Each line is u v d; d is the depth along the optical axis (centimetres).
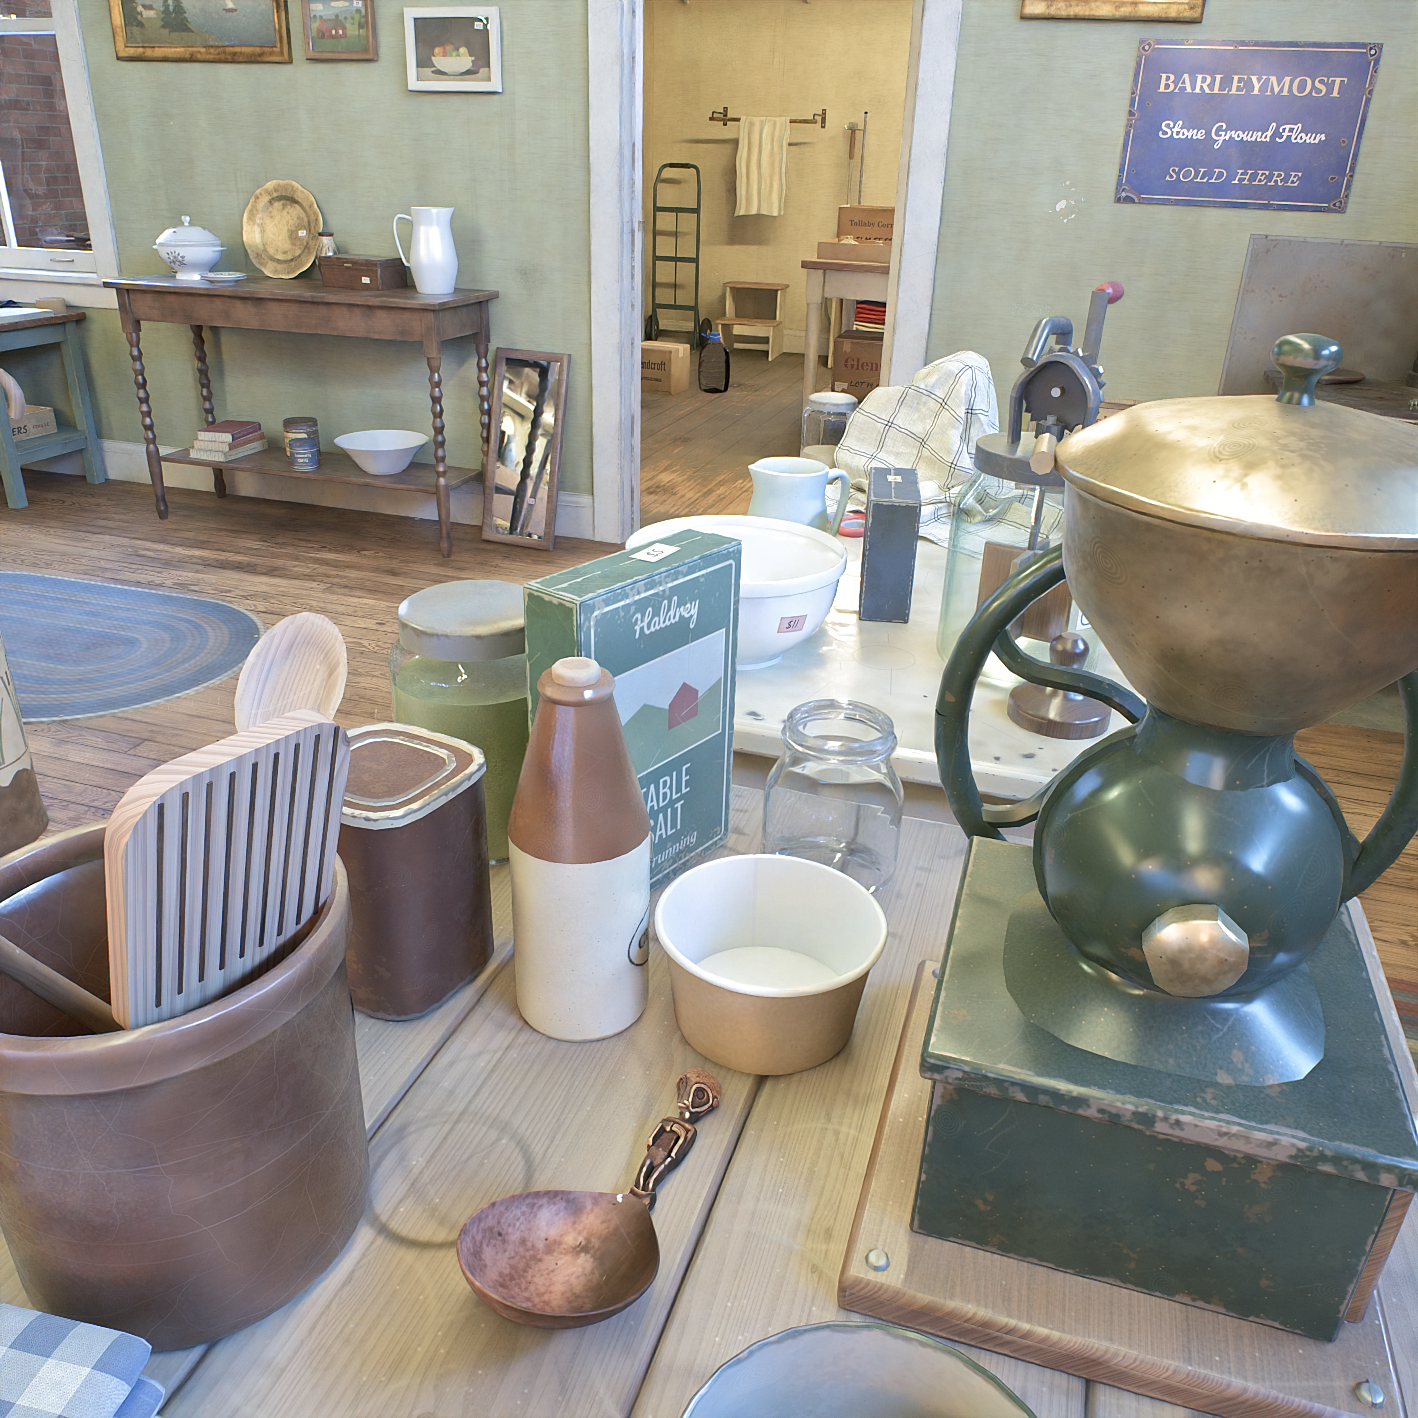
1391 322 295.2
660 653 63.0
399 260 359.1
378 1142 51.1
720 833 73.5
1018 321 323.2
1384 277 291.8
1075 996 43.1
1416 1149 37.7
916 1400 32.3
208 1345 42.4
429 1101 53.5
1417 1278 46.2
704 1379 41.6
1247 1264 41.1
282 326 353.0
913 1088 52.7
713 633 66.4
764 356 762.1
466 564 363.1
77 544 370.2
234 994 36.9
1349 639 33.1
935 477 155.3
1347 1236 39.4
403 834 53.6
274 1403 40.2
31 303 422.8
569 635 57.7
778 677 103.4
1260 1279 41.2
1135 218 304.2
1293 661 33.7
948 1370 31.2
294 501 420.6
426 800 54.2
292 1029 39.5
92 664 284.9
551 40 330.8
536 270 359.7
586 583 58.7
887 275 484.3
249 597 331.3
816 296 494.2
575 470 383.0
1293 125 284.7
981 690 102.2
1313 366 34.9
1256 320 304.6
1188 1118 38.9
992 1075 40.6
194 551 367.1
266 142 369.7
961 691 53.4
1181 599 34.3
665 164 739.8
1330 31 275.3
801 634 101.5
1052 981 44.0
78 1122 36.3
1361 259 291.8
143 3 362.2
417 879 55.1
